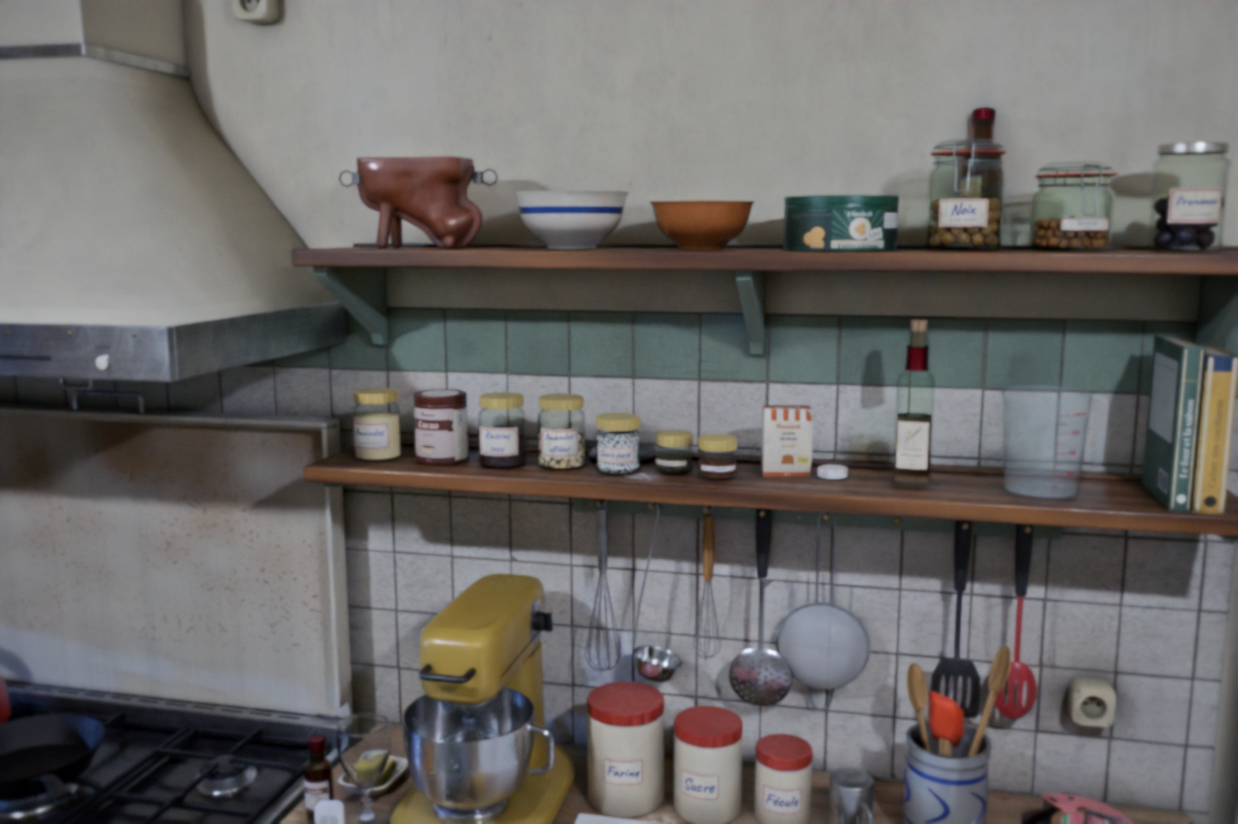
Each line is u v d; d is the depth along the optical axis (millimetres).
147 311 1436
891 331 1695
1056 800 1633
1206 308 1549
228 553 1987
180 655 2049
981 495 1512
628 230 1764
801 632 1745
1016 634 1673
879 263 1446
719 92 1695
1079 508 1443
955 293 1664
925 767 1585
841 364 1722
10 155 1620
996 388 1675
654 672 1772
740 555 1812
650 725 1688
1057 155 1599
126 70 1734
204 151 1814
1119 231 1596
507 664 1617
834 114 1661
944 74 1616
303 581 1961
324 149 1861
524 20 1746
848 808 1628
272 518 1954
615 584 1872
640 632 1877
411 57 1798
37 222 1549
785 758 1644
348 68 1827
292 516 1943
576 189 1772
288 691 2007
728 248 1660
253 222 1790
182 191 1666
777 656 1767
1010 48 1589
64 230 1531
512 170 1792
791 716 1839
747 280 1522
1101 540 1675
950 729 1537
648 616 1868
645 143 1734
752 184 1707
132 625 2063
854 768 1676
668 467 1631
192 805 1742
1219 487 1408
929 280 1669
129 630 2066
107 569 2055
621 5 1707
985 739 1619
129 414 1941
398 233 1715
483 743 1553
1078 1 1559
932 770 1578
